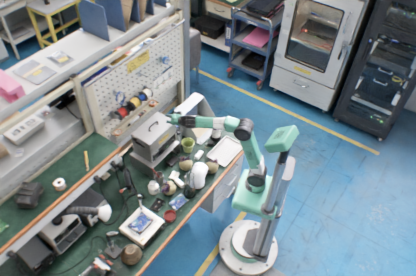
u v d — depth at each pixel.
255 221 3.073
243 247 2.790
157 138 2.298
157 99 2.694
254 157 2.066
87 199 2.189
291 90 4.079
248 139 1.961
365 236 3.049
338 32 3.330
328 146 3.755
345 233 3.066
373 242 3.012
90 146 2.073
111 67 1.996
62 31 5.049
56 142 2.003
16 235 1.679
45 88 1.771
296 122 3.989
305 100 4.047
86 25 2.103
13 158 1.908
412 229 3.102
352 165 3.587
